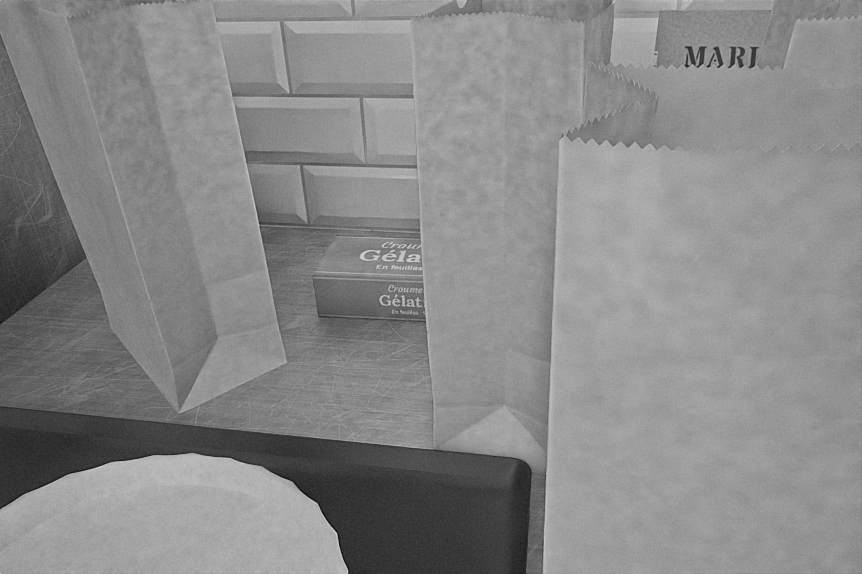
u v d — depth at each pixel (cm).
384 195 74.1
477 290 38.8
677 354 16.8
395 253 61.2
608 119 17.0
